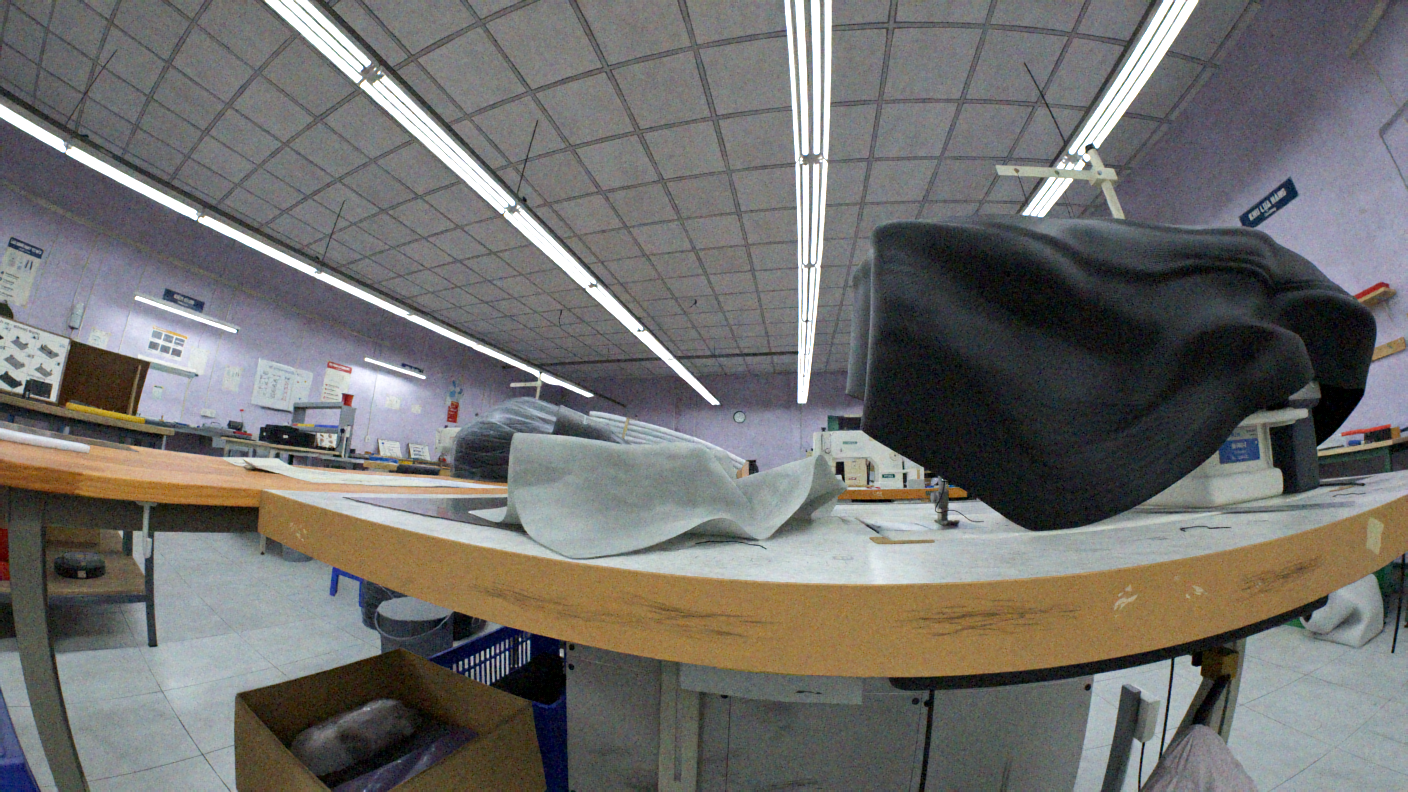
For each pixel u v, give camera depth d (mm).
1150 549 140
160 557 1326
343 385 5017
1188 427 215
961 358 260
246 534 2324
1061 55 1661
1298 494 166
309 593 1609
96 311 1875
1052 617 126
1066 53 1638
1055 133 2265
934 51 1906
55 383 588
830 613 151
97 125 1295
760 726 616
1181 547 130
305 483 382
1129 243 264
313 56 1733
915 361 274
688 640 162
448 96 2316
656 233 4192
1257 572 95
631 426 1603
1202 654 190
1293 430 184
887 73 2133
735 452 9545
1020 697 513
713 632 160
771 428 9456
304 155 2574
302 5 909
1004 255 268
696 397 10072
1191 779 114
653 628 167
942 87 2151
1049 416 247
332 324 4800
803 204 2430
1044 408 248
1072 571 132
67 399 711
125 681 460
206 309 3094
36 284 1203
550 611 180
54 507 108
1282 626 715
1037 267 259
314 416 4549
